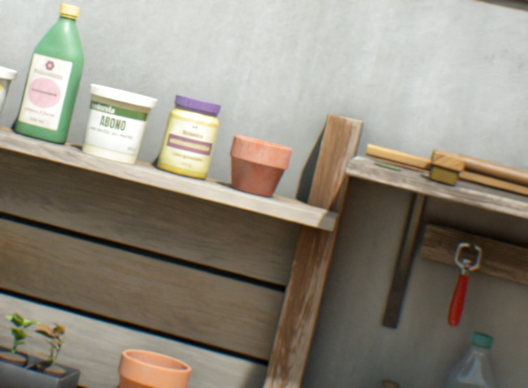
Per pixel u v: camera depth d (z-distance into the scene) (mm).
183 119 2595
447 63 2645
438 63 2647
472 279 2626
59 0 2776
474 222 2628
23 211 2747
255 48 2707
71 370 2671
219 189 2514
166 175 2532
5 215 2784
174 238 2694
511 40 2626
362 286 2661
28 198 2746
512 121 2621
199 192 2519
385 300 2653
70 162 2561
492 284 2620
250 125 2705
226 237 2677
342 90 2677
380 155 2507
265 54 2704
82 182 2728
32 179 2745
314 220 2482
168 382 2559
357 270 2663
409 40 2658
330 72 2682
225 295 2675
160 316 2695
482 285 2623
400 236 2651
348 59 2676
